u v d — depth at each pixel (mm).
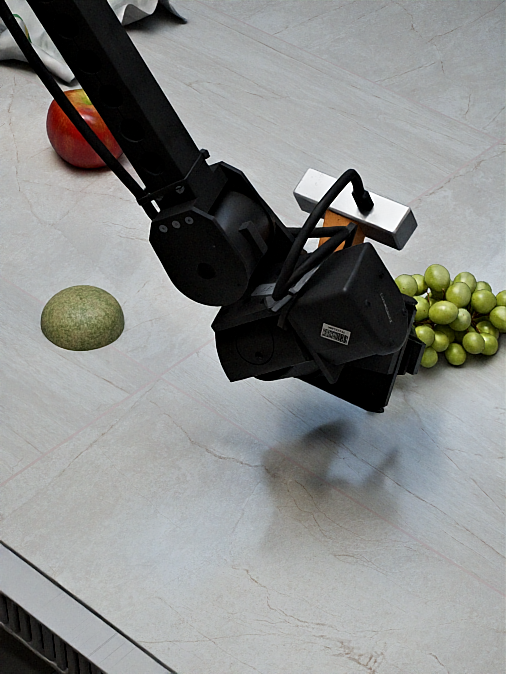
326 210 1192
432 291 1374
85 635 1144
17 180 1558
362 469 1265
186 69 1712
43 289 1432
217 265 1120
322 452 1279
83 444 1284
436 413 1314
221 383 1340
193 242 1114
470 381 1343
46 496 1241
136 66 1083
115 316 1378
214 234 1104
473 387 1337
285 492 1246
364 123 1636
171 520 1223
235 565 1190
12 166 1575
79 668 1156
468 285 1365
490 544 1206
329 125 1633
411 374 1349
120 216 1514
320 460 1272
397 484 1253
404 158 1589
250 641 1136
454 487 1251
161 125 1092
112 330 1374
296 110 1653
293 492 1246
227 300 1136
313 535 1212
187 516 1226
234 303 1166
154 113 1088
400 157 1590
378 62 1725
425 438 1292
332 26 1782
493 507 1235
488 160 1587
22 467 1265
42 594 1172
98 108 1089
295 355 1140
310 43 1754
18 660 1757
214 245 1111
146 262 1462
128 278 1444
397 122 1637
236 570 1186
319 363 1145
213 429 1298
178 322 1399
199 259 1122
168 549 1201
